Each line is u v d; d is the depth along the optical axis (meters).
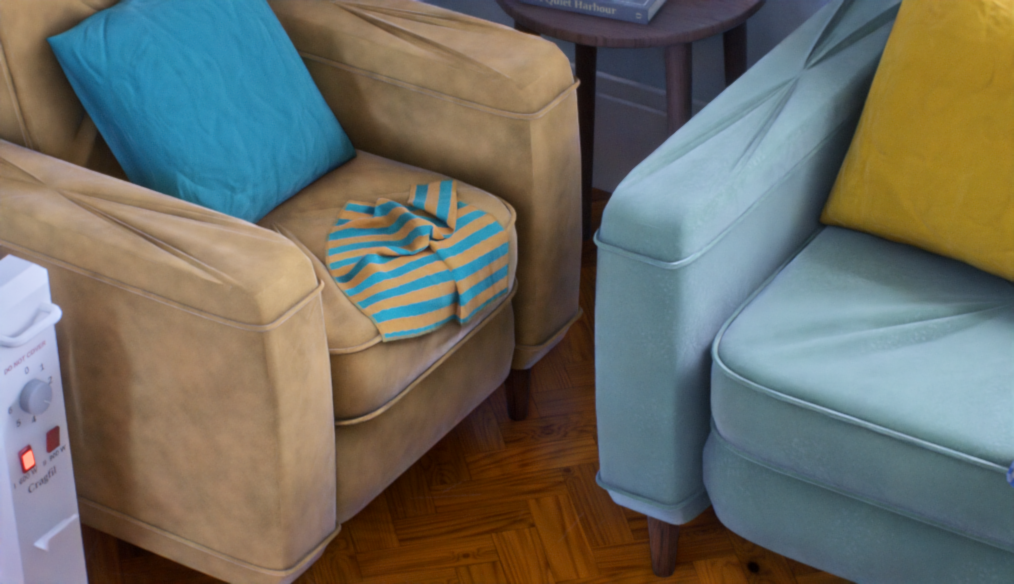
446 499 4.141
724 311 3.745
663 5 4.152
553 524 4.088
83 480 3.851
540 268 4.060
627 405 3.766
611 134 4.745
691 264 3.638
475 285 3.878
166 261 3.565
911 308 3.715
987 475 3.485
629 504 3.889
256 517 3.695
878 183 3.808
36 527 3.633
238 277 3.533
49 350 3.550
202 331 3.574
